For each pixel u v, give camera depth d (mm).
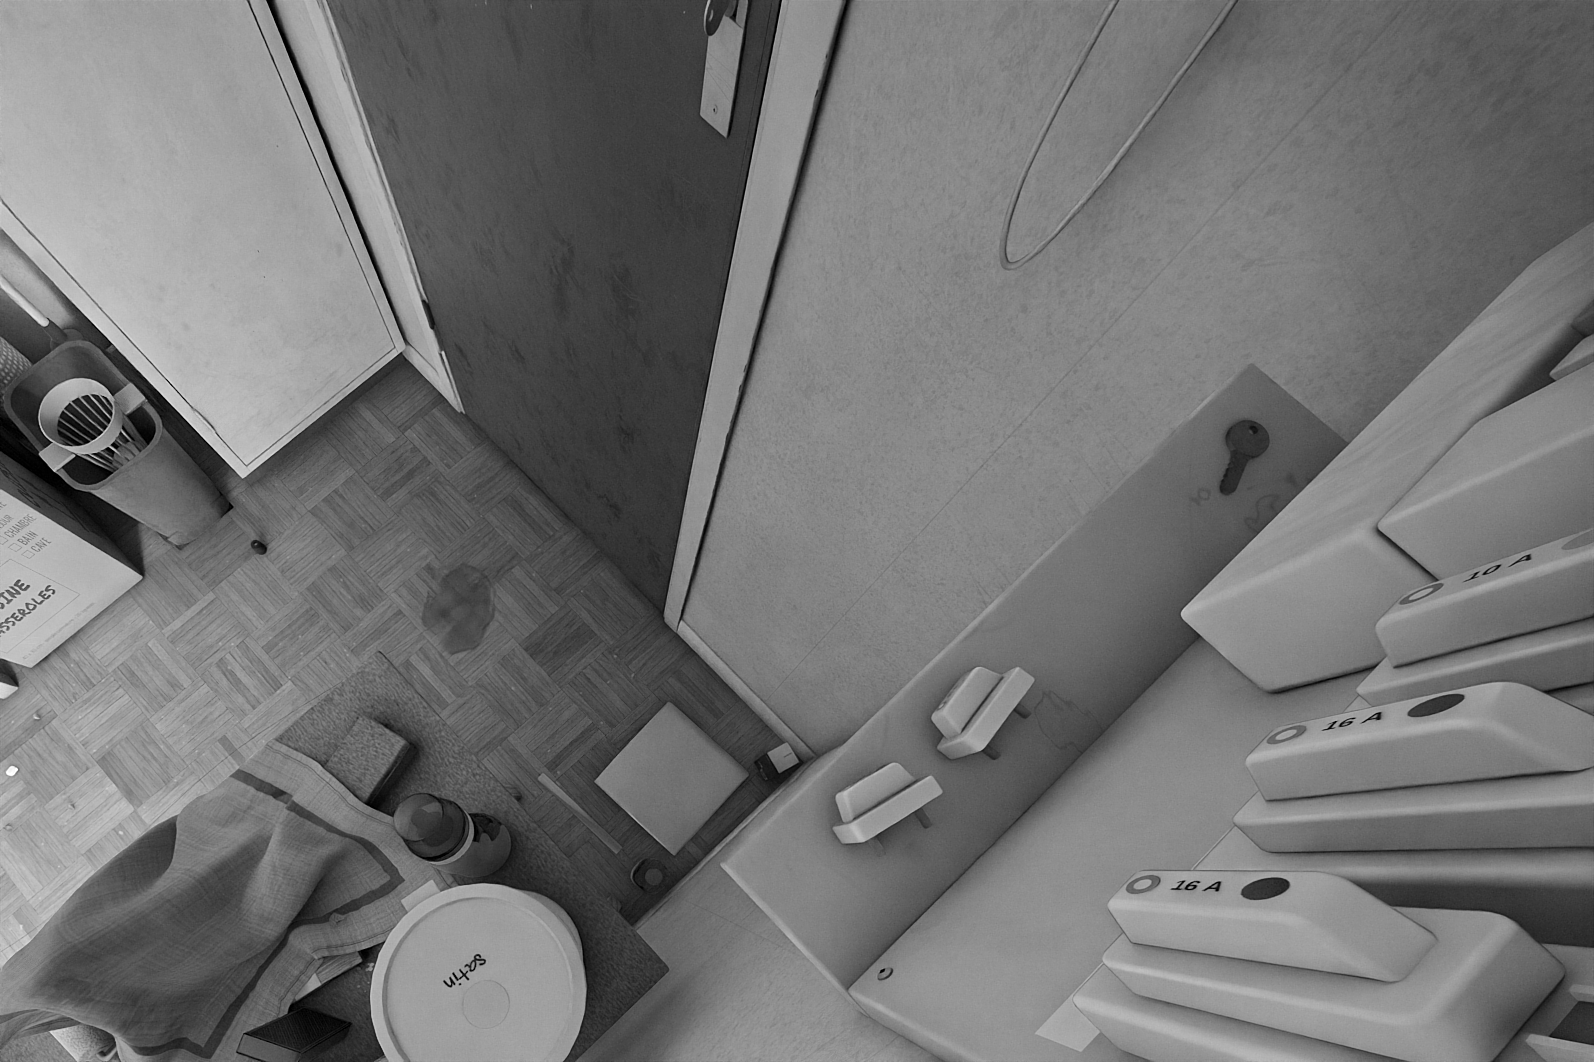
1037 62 333
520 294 898
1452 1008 75
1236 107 293
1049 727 281
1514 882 90
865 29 379
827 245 494
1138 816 204
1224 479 294
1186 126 309
